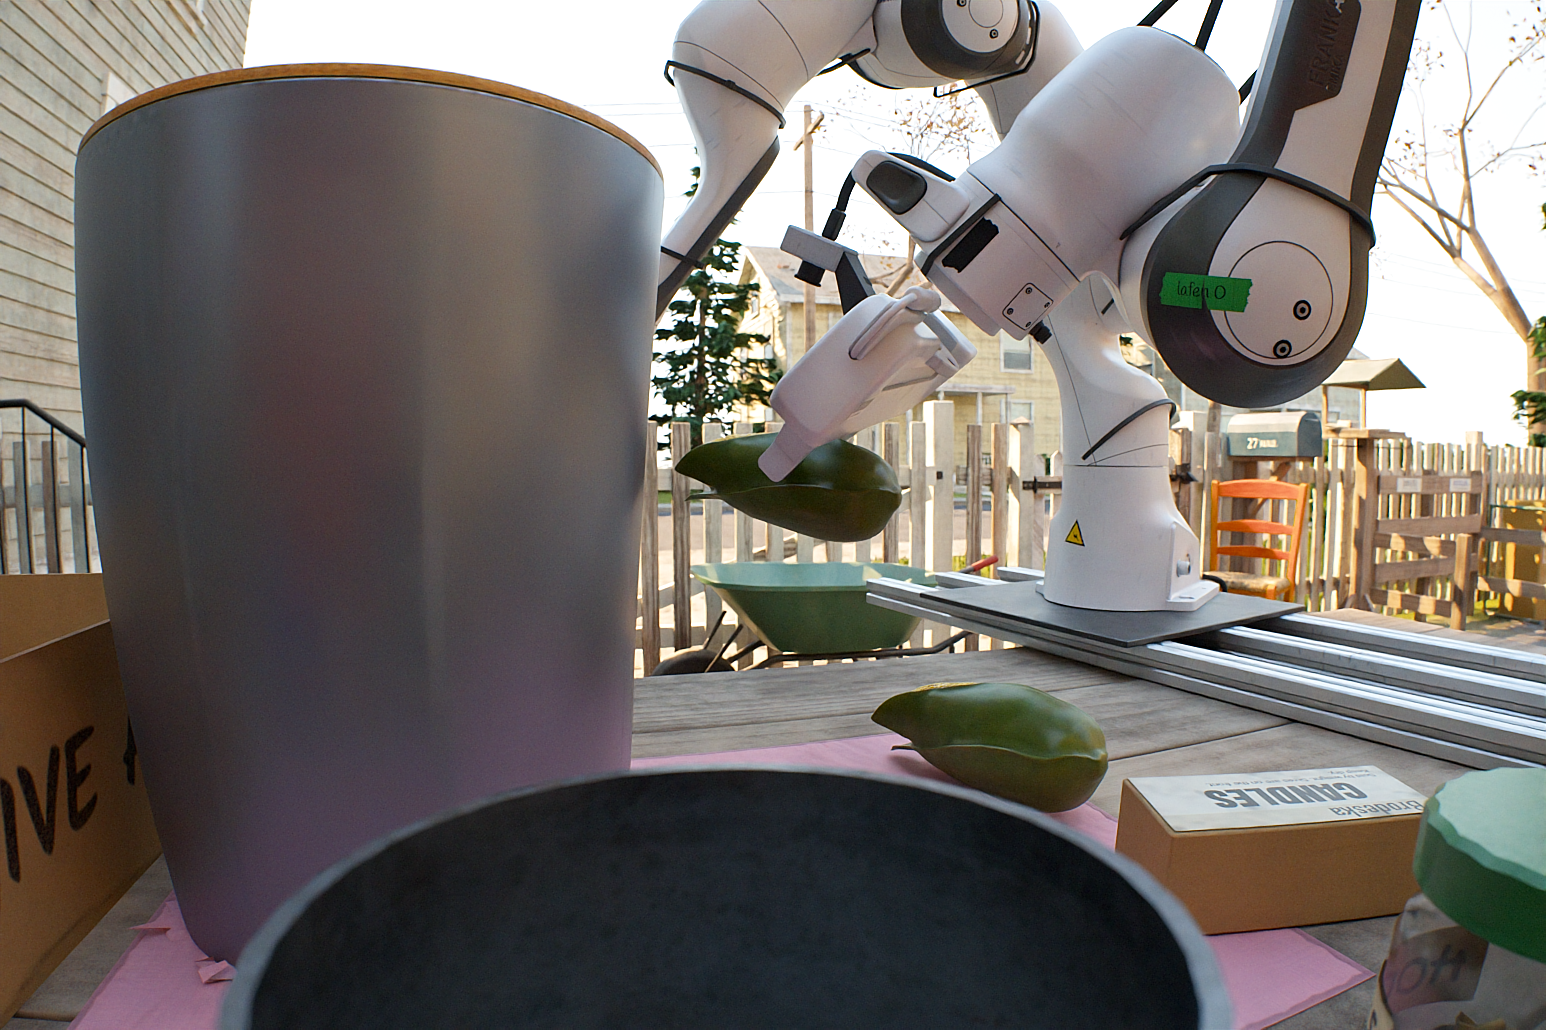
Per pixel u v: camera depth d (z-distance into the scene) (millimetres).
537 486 268
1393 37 274
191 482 223
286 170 211
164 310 215
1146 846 308
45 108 2834
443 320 238
